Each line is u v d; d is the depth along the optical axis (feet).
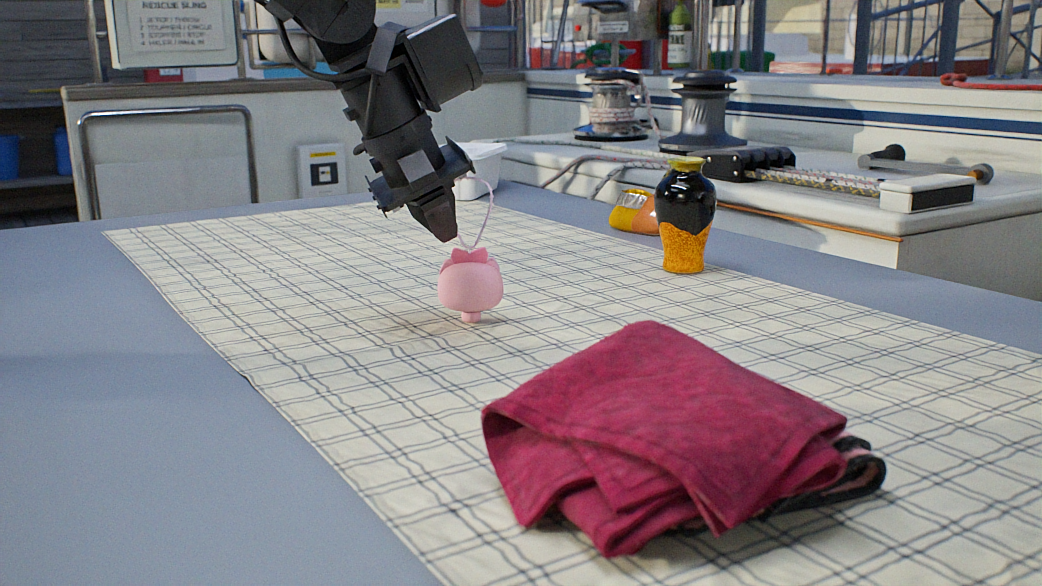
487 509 1.794
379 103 2.669
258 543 1.692
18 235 4.476
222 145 9.516
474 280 2.884
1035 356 2.573
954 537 1.665
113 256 3.998
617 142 8.158
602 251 3.915
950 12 21.560
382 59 2.605
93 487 1.918
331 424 2.203
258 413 2.283
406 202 2.677
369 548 1.669
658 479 1.623
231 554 1.658
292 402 2.342
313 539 1.703
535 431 1.875
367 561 1.628
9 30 20.041
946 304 3.083
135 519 1.786
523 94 11.143
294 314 3.094
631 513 1.599
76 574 1.604
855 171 6.221
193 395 2.407
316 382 2.475
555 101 10.666
